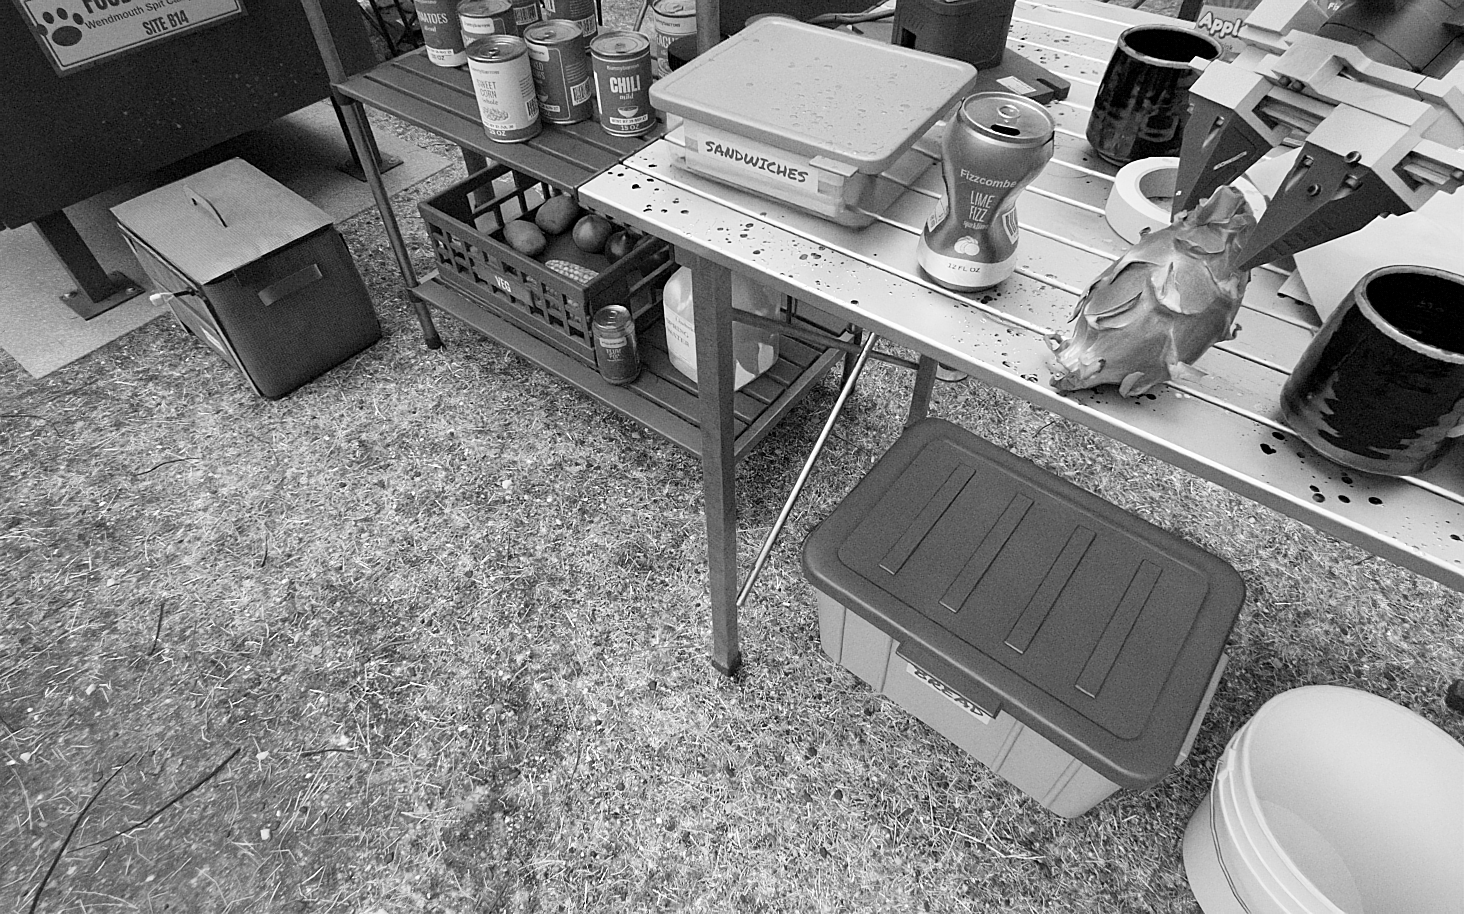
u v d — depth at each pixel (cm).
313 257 143.4
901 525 103.7
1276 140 45.6
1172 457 45.6
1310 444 43.6
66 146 150.9
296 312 145.5
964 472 109.1
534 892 95.1
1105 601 96.0
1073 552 100.2
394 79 124.0
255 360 143.9
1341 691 86.4
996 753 100.2
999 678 88.7
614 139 110.6
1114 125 63.2
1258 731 89.4
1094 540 101.9
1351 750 90.9
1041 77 74.9
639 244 142.6
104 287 170.0
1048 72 75.7
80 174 154.5
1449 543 40.7
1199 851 92.1
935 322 52.7
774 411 128.5
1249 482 43.7
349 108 126.1
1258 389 48.3
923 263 54.8
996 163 47.3
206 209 144.1
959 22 71.3
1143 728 85.5
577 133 111.9
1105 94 63.2
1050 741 86.5
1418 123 35.3
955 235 51.3
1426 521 41.6
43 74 143.8
